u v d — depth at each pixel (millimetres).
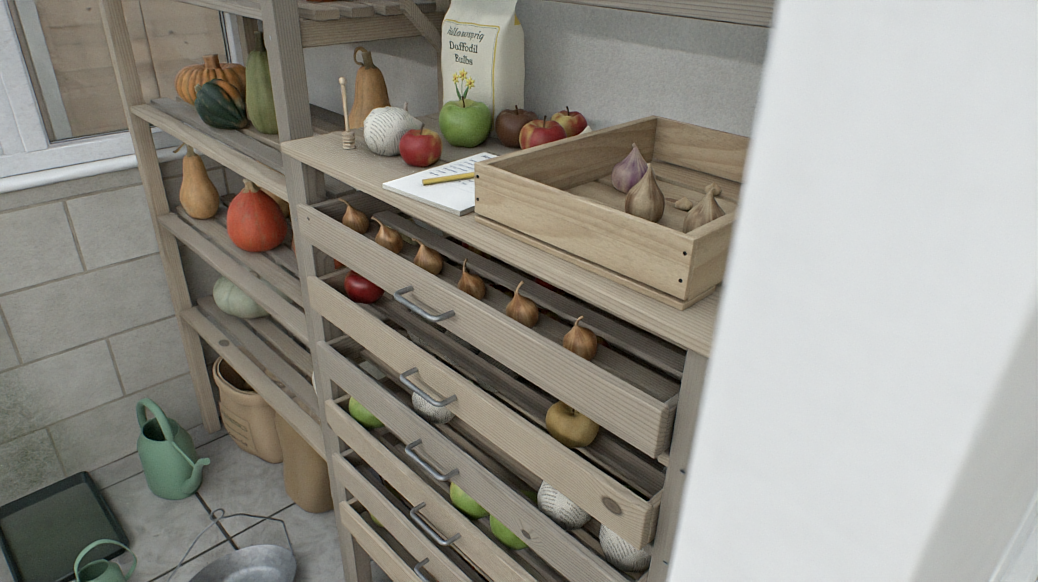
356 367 1183
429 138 992
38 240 1860
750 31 953
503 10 1094
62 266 1925
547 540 886
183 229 1902
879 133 92
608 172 972
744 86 985
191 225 2139
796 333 112
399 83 1601
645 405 673
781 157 105
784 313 112
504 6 1092
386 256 957
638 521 738
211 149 1498
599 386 714
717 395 129
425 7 1262
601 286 692
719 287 696
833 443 112
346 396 1341
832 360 108
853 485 111
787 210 106
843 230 100
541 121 1053
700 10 594
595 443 892
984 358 90
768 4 550
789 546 126
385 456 1185
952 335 92
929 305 94
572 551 851
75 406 2091
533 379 795
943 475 99
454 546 1412
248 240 1724
